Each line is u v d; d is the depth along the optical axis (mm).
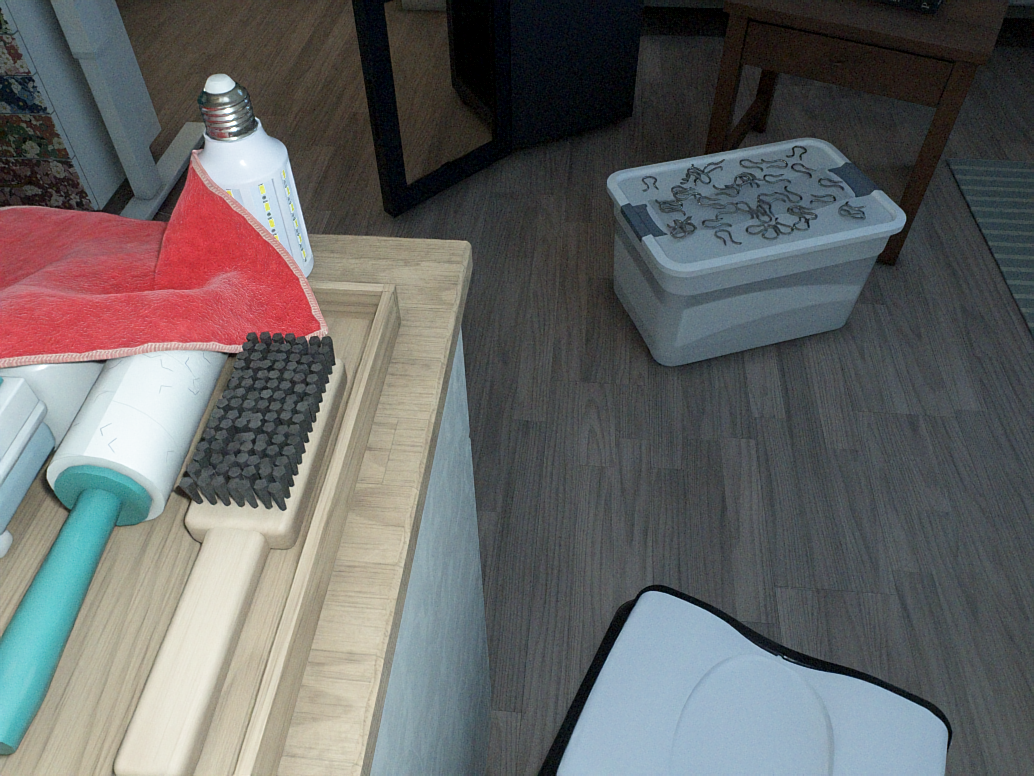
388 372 434
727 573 1295
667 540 1339
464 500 622
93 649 323
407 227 1937
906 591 1268
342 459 359
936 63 1495
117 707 307
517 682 1181
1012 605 1248
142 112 2051
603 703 686
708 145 1839
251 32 2692
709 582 1285
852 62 1569
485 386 1581
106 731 301
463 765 734
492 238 1902
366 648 328
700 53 2531
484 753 962
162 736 284
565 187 2040
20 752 296
